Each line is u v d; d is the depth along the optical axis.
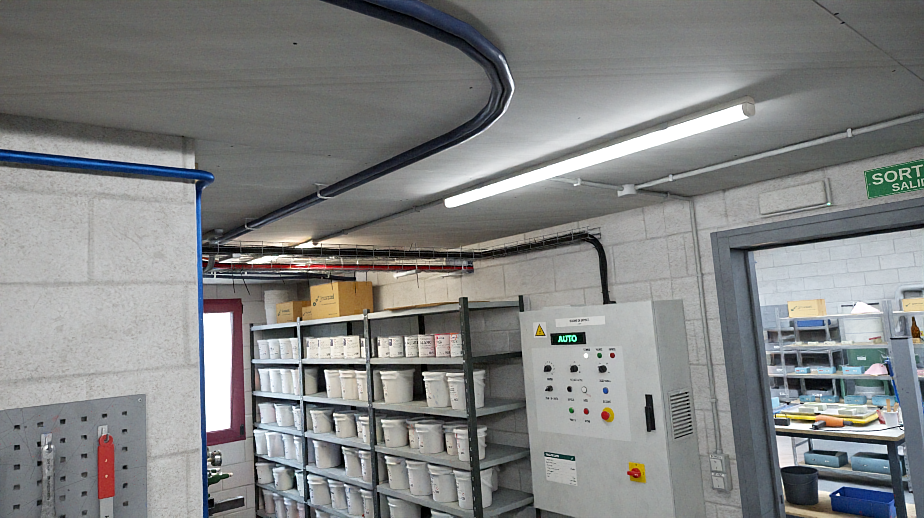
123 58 1.081
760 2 1.042
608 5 1.016
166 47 1.052
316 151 1.709
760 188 2.556
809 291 9.147
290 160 1.779
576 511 2.936
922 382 8.076
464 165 1.971
